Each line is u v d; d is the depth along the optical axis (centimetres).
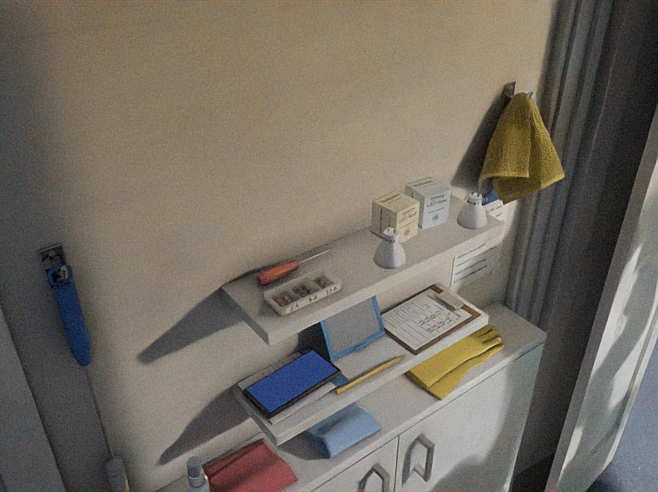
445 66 100.7
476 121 111.6
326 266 96.3
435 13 94.4
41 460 84.1
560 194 132.7
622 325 149.3
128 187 76.2
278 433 94.8
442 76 101.3
